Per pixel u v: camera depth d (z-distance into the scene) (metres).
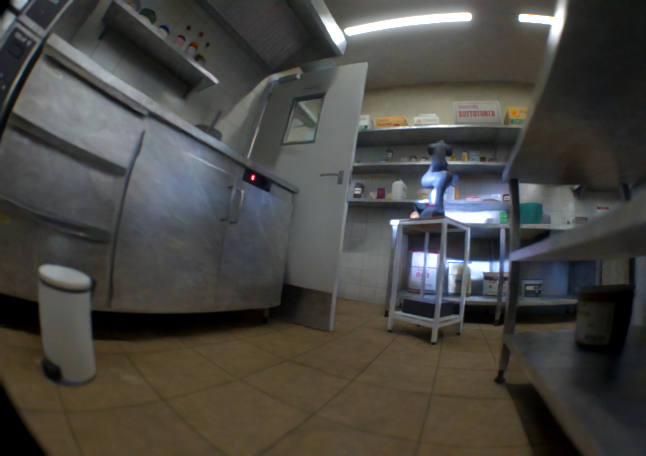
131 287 0.589
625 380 0.236
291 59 2.087
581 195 2.328
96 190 0.480
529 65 2.681
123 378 0.341
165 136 0.753
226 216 1.068
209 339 0.881
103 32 0.609
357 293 3.008
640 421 0.105
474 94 3.234
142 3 0.803
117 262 0.548
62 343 0.196
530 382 0.708
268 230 1.359
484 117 2.675
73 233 0.392
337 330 1.517
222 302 1.012
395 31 2.641
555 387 0.321
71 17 0.259
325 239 1.620
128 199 0.604
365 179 3.395
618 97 0.369
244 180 1.203
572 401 0.250
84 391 0.188
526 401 0.568
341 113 1.864
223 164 1.063
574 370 0.372
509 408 0.548
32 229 0.240
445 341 1.418
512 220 0.926
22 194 0.204
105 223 0.514
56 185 0.331
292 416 0.500
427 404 0.638
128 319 0.702
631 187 0.772
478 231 2.283
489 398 0.641
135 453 0.144
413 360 1.071
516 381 0.743
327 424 0.492
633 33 0.206
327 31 1.629
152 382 0.404
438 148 1.908
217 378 0.587
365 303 2.840
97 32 0.594
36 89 0.196
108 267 0.522
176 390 0.428
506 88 3.098
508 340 0.737
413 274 2.450
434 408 0.609
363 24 2.525
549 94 0.455
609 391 0.229
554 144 0.649
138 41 0.850
